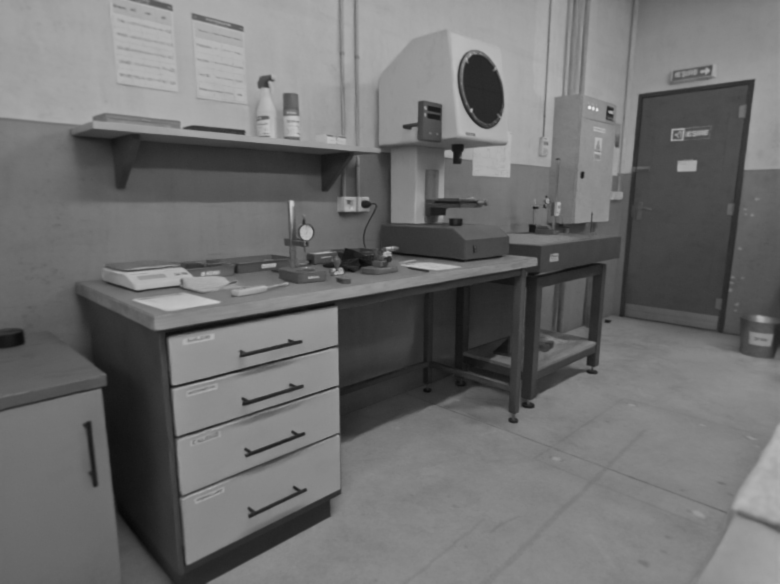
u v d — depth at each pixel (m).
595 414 2.733
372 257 2.107
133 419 1.529
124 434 1.616
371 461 2.238
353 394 2.730
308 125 2.309
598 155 3.898
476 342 3.474
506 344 2.994
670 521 1.828
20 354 1.424
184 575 1.471
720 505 1.924
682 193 4.484
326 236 2.463
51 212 1.667
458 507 1.906
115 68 1.738
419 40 2.262
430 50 2.226
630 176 4.772
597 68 4.164
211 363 1.378
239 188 2.116
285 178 2.262
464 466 2.198
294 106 2.096
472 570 1.584
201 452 1.393
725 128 4.199
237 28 2.016
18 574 1.195
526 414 2.730
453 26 2.893
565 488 2.034
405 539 1.727
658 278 4.714
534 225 3.516
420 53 2.267
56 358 1.389
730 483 2.073
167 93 1.868
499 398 2.948
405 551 1.668
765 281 4.140
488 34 3.122
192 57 1.913
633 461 2.245
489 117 2.323
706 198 4.360
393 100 2.417
